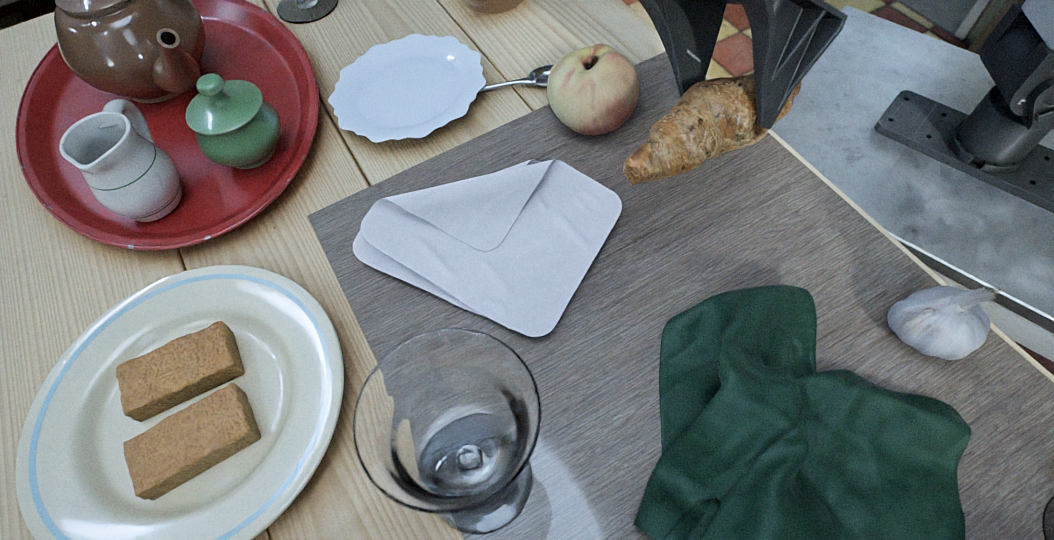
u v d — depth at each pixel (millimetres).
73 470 411
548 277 471
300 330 455
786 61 374
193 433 408
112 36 546
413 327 471
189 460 399
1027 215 560
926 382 422
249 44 672
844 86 664
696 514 376
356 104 600
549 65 608
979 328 397
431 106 584
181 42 581
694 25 428
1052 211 559
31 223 556
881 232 489
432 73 612
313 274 505
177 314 473
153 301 476
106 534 386
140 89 584
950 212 568
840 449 399
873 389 401
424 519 397
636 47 629
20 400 462
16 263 532
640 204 520
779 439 358
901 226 563
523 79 602
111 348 458
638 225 508
